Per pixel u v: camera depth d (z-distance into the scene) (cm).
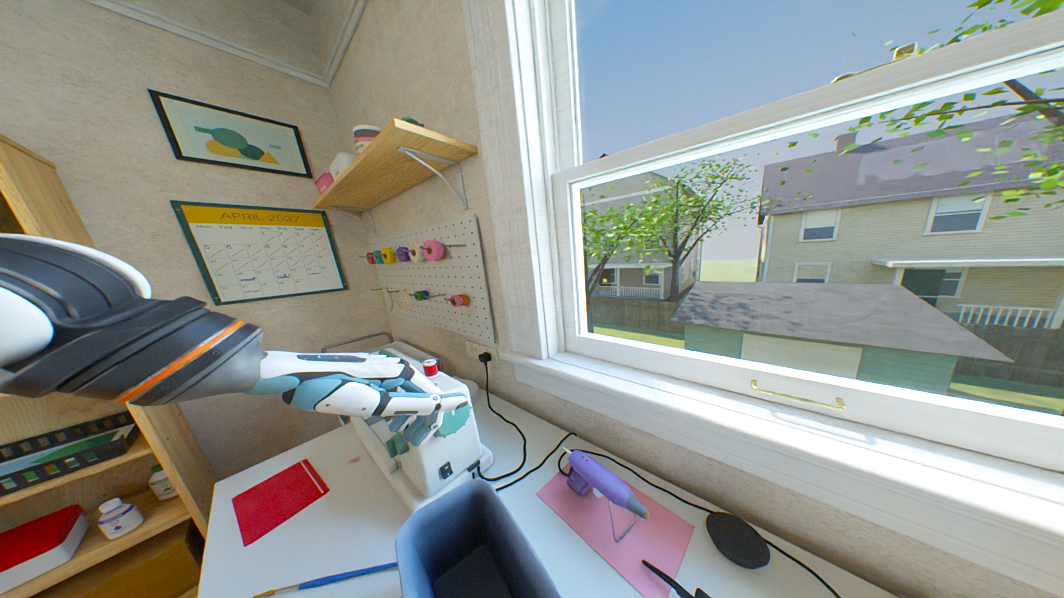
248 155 95.8
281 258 104.9
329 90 112.7
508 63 47.8
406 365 20.7
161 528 70.5
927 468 27.9
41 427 70.1
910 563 31.2
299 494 49.4
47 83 68.5
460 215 73.1
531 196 54.5
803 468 34.4
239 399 99.8
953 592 29.5
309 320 113.9
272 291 103.7
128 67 77.0
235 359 13.3
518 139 50.7
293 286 108.4
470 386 80.6
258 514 45.9
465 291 77.7
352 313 126.2
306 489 50.4
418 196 85.7
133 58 77.5
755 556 34.0
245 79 94.4
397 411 16.8
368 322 131.9
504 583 33.9
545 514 42.9
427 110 70.7
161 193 83.0
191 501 73.8
